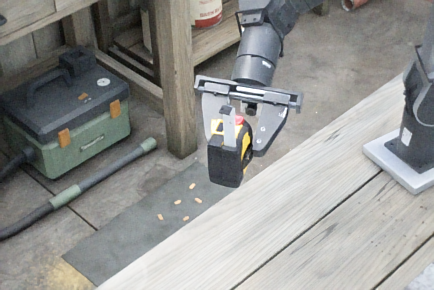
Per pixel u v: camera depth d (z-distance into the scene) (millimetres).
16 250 2361
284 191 1320
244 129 1053
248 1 1143
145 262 1211
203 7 2941
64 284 2261
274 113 1088
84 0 2029
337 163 1368
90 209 2482
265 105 1094
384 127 1438
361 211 1281
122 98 2587
